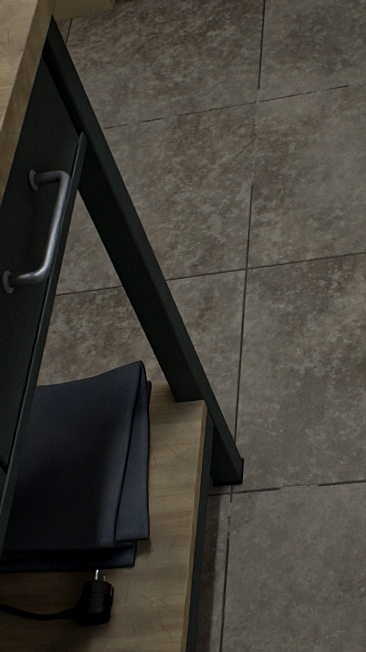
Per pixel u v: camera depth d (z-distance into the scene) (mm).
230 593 1608
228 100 2332
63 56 1203
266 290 1963
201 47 2478
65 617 1399
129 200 1361
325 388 1794
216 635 1572
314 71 2318
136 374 1575
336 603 1554
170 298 1477
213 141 2261
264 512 1678
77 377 1951
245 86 2347
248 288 1978
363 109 2201
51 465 1540
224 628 1575
